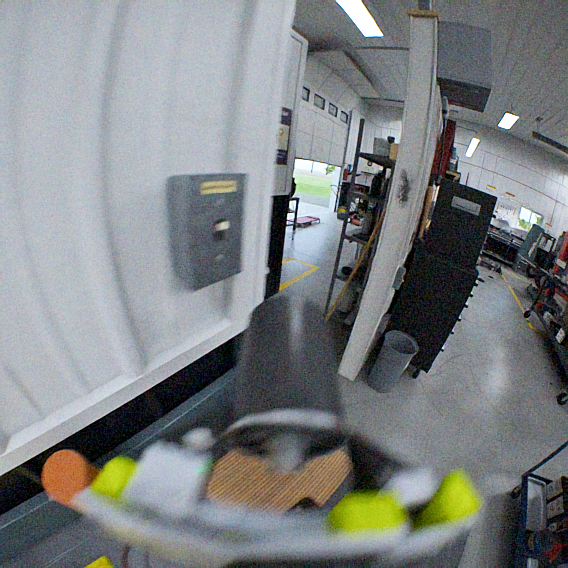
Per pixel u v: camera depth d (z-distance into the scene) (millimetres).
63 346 176
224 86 210
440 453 1087
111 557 137
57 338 169
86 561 111
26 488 122
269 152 293
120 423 267
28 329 140
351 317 1772
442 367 1796
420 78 731
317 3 1867
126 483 58
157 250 245
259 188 311
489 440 1094
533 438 983
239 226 252
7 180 88
